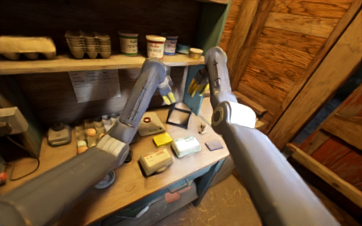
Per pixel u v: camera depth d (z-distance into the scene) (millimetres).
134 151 787
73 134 822
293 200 209
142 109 535
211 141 912
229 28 1192
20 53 538
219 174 1409
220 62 578
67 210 283
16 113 510
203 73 696
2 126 481
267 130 1241
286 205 208
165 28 835
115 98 936
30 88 688
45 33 605
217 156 838
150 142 853
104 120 896
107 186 624
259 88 1315
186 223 1266
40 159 679
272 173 245
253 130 336
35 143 679
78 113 873
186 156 808
